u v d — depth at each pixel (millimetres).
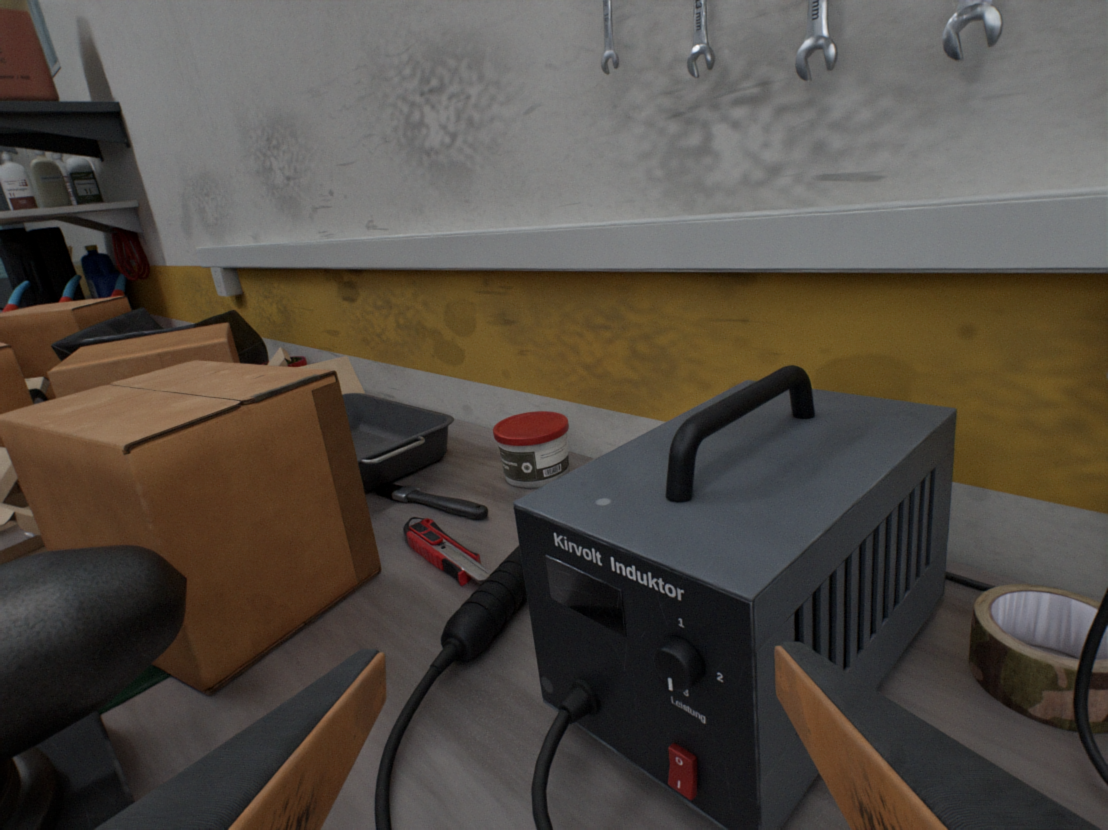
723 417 455
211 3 1514
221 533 591
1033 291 553
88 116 2230
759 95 668
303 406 653
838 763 86
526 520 463
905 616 519
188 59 1708
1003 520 622
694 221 720
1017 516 612
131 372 1106
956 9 535
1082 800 413
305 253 1459
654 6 723
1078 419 557
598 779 464
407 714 517
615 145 815
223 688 604
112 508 569
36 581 409
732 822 397
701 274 780
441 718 536
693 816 430
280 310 1771
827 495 424
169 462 549
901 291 626
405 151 1140
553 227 883
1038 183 530
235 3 1429
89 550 448
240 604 612
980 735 464
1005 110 531
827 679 96
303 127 1377
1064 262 500
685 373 840
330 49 1215
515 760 488
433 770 488
